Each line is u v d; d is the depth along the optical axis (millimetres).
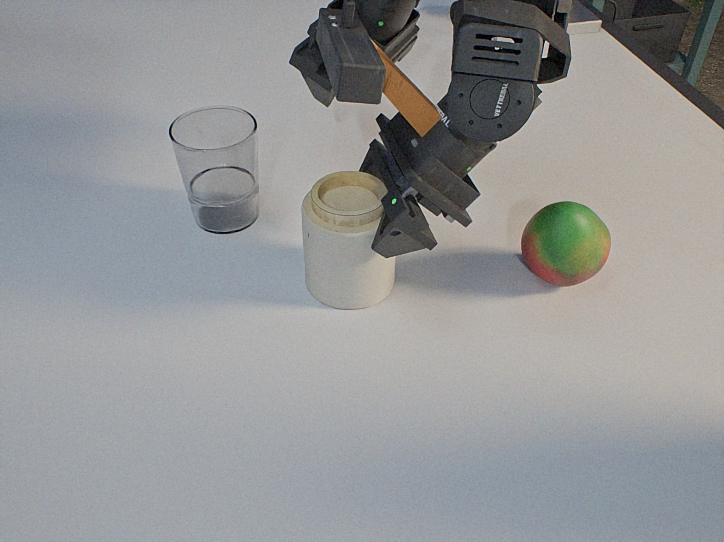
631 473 483
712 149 790
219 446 499
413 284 624
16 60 958
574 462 489
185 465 487
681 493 471
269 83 908
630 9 2513
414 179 507
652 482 477
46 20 1059
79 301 608
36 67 942
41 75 925
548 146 795
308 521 456
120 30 1032
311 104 867
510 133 462
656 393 534
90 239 671
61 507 464
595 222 574
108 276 632
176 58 963
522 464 488
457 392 535
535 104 520
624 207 709
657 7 2385
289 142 801
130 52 977
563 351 565
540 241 571
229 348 568
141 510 462
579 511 461
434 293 616
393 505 465
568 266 576
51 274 634
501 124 462
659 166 765
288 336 578
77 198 721
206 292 617
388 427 511
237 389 537
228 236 675
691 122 835
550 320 591
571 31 1015
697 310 600
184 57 965
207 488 474
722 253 656
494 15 450
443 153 530
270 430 509
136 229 683
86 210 705
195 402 527
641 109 858
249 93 888
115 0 1118
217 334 579
